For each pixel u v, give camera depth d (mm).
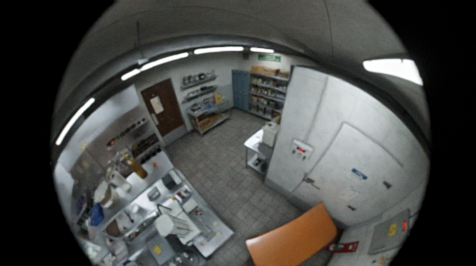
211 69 3272
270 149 1818
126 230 592
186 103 3266
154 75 2039
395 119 301
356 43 168
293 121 1189
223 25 361
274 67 3198
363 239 588
